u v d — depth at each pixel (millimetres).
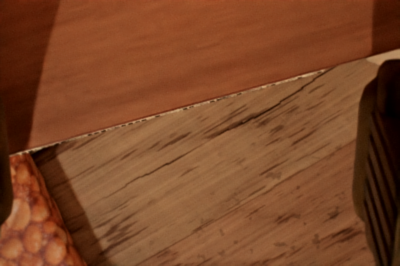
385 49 192
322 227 301
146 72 188
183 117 283
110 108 190
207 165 289
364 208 175
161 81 189
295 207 297
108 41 185
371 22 190
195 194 292
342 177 295
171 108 192
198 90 191
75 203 289
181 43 187
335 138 290
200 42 187
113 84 189
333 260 306
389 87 162
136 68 188
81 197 288
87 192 288
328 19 189
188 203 293
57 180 285
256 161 290
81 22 183
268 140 288
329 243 303
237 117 284
